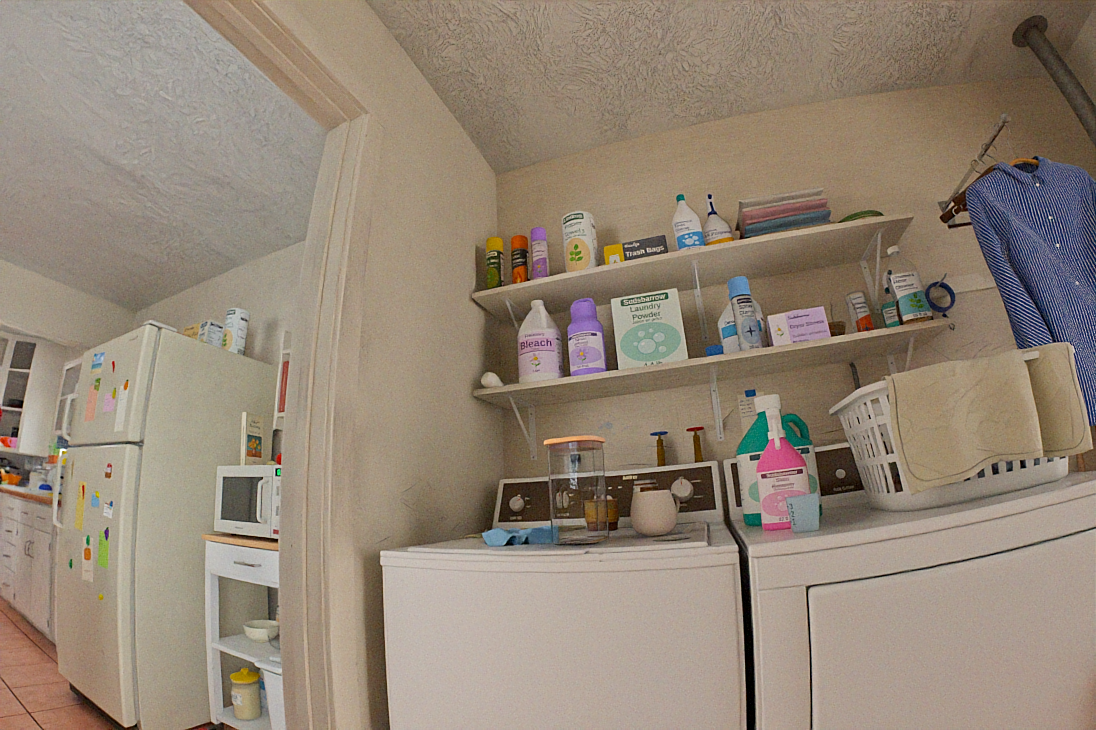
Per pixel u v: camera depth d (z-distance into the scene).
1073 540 0.446
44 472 3.404
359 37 1.187
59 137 1.450
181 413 1.682
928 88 1.477
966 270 1.283
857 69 1.461
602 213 1.870
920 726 0.464
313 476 0.888
